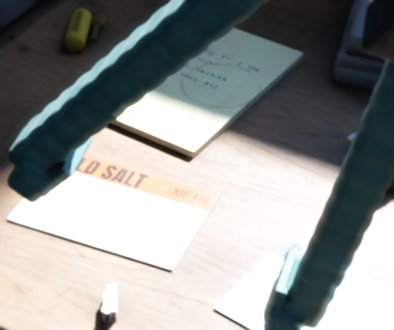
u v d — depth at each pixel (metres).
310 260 0.644
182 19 0.539
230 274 0.821
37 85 1.023
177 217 0.870
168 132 0.955
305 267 0.651
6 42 1.200
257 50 1.074
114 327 0.771
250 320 0.779
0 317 0.775
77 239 0.844
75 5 1.152
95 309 0.785
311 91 1.032
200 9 0.530
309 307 0.678
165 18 0.547
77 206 0.876
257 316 0.783
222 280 0.815
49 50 1.076
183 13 0.536
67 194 0.888
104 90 0.594
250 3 0.518
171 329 0.772
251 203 0.891
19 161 0.665
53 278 0.810
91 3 1.136
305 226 0.870
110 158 0.934
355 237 0.616
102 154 0.938
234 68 1.045
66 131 0.629
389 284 0.818
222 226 0.866
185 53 0.554
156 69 0.570
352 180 0.582
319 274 0.650
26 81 1.028
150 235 0.851
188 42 0.548
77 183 0.901
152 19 0.571
